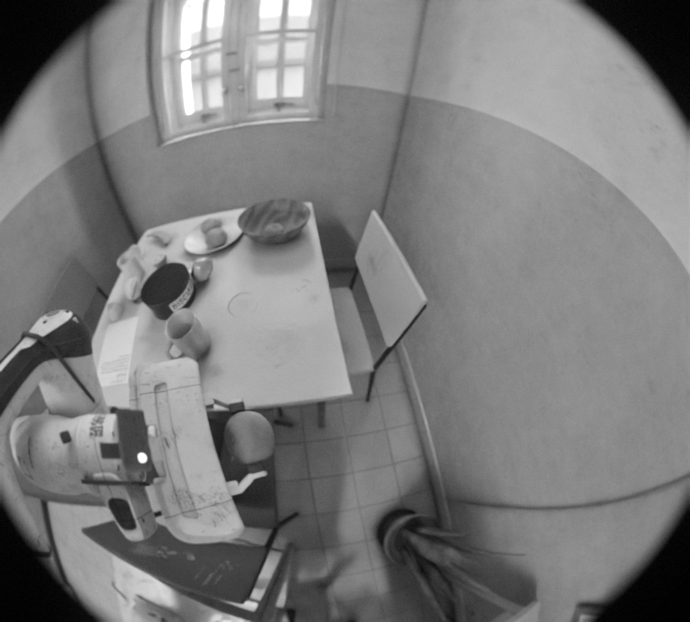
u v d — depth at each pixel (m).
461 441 0.725
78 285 0.532
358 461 0.969
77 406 0.114
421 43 0.482
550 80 0.163
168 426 0.164
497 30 0.168
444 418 0.855
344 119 0.853
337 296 0.969
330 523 0.769
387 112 0.836
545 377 0.395
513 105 0.307
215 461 0.168
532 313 0.439
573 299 0.317
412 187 0.951
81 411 0.119
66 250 0.465
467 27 0.241
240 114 0.758
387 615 0.413
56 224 0.363
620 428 0.168
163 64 0.353
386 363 1.303
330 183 1.149
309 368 0.470
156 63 0.326
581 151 0.199
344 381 0.461
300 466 0.928
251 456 0.192
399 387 1.221
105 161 0.572
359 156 1.036
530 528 0.302
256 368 0.455
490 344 0.600
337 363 0.483
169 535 0.240
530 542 0.274
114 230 0.825
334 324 0.541
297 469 0.917
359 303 1.544
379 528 0.761
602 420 0.218
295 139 0.903
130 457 0.082
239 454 0.191
